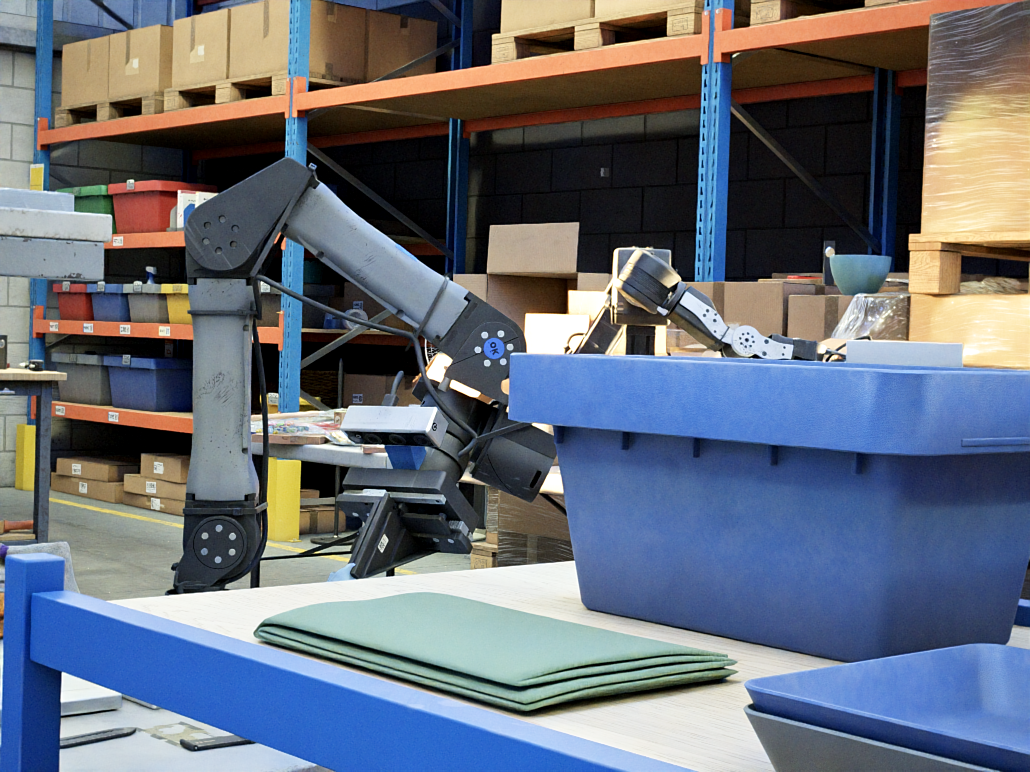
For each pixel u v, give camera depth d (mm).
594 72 7397
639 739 698
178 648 827
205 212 1472
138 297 9899
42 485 6734
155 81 9744
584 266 8832
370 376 9270
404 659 802
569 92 8032
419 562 7924
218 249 1478
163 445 11497
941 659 703
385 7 10120
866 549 857
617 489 986
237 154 10921
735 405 882
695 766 657
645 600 981
